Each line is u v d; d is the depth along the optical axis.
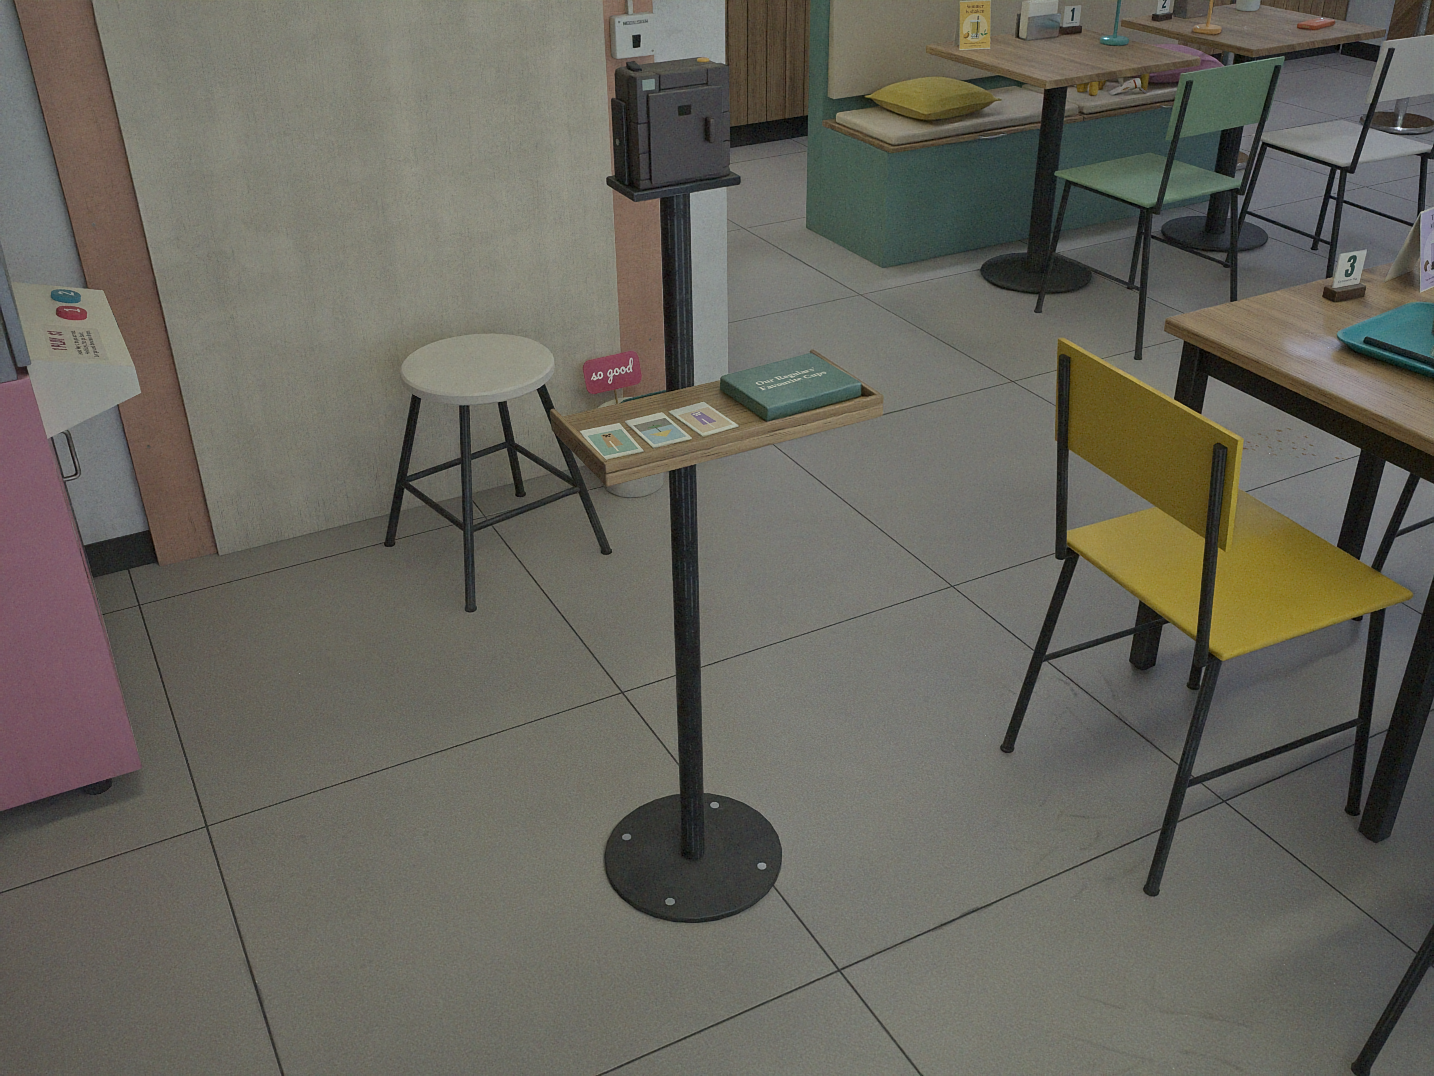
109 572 3.144
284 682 2.779
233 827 2.416
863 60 4.837
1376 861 2.302
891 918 2.209
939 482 3.459
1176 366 4.047
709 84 1.674
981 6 4.343
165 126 2.742
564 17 3.019
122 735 2.414
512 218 3.171
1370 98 4.099
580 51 3.070
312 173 2.916
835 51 4.773
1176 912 2.211
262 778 2.527
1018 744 2.577
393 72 2.901
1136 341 4.077
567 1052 1.997
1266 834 2.361
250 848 2.370
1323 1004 2.050
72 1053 2.009
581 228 3.263
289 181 2.901
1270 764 2.517
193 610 3.011
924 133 4.625
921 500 3.382
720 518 3.321
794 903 2.240
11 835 2.407
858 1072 1.960
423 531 3.290
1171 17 4.745
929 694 2.712
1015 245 4.988
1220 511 1.916
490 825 2.410
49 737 2.352
